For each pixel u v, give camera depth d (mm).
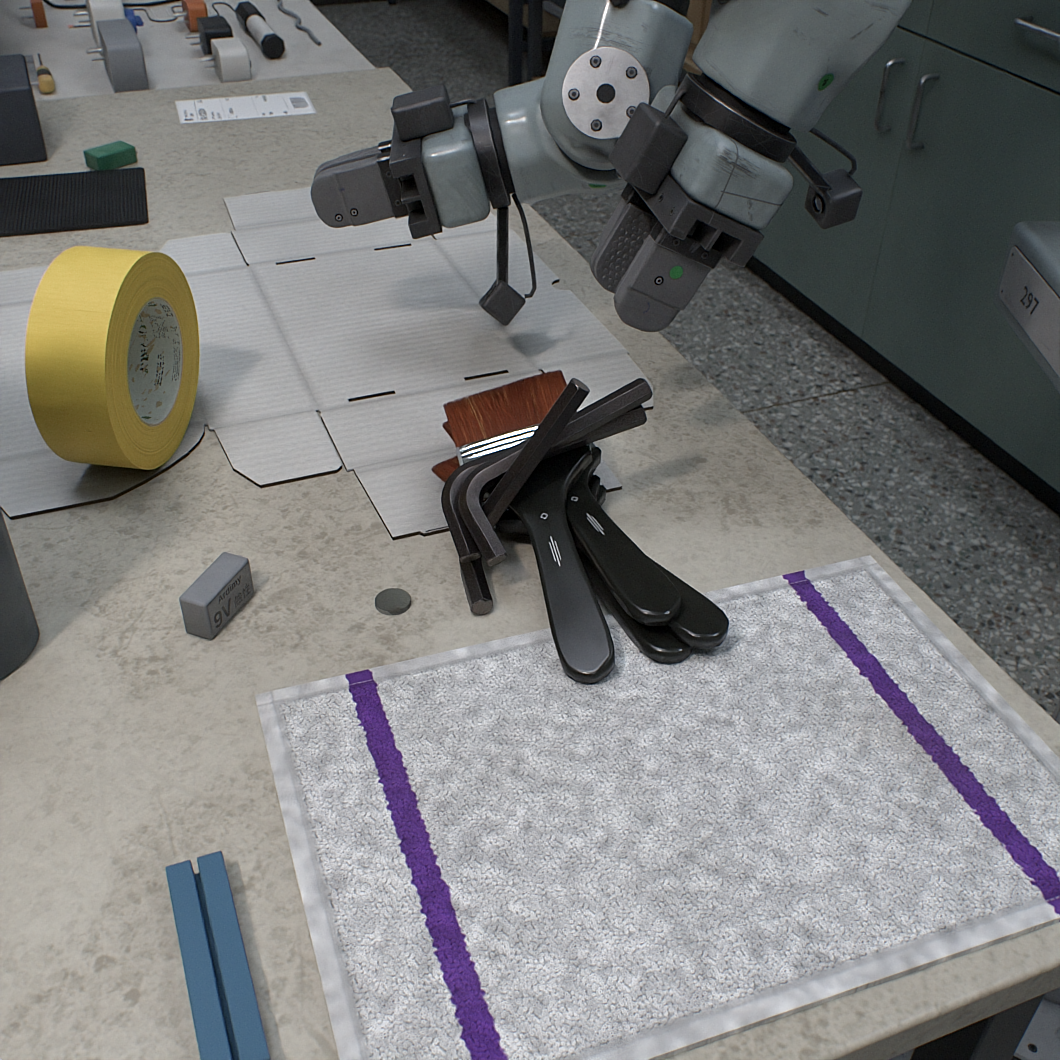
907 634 635
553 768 555
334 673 609
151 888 503
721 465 769
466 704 587
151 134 1250
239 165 1183
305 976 471
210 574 630
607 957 476
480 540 641
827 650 623
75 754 562
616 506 730
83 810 535
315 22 1696
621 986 466
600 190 771
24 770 553
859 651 623
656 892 501
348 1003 458
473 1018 454
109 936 484
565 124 678
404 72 4057
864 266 2321
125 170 1154
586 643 601
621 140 630
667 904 496
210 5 1761
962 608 1852
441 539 700
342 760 556
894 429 2271
